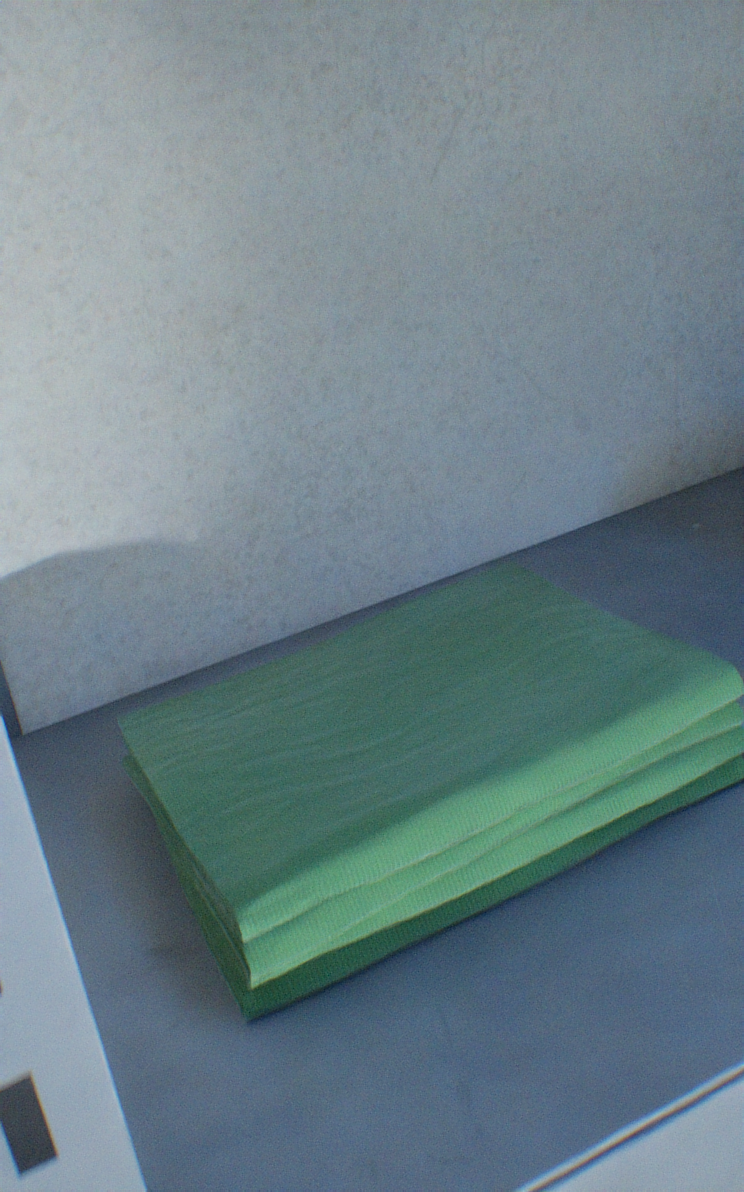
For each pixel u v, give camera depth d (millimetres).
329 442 603
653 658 434
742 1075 313
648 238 647
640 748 398
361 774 404
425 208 590
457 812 373
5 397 533
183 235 546
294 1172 311
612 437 673
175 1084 347
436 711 436
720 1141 315
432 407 622
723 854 392
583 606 492
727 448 709
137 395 557
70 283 531
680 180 645
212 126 538
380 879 367
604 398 664
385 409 611
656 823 414
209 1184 312
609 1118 307
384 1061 339
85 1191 234
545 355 641
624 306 653
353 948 371
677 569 597
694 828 407
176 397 565
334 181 567
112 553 573
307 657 501
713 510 656
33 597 563
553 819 394
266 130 548
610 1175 301
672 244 654
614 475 681
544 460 659
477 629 486
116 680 592
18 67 499
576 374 652
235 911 351
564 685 434
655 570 601
